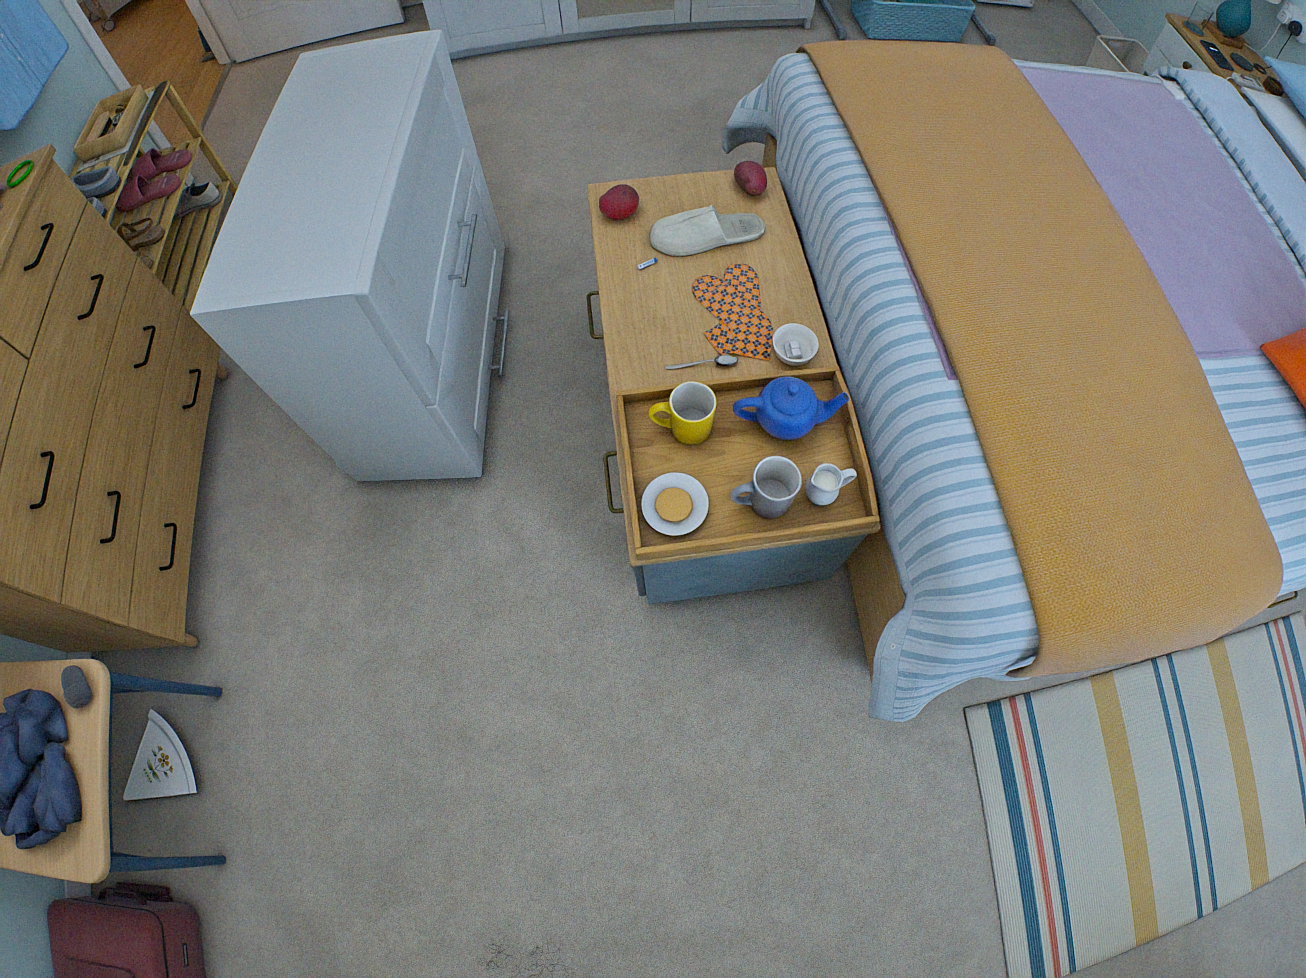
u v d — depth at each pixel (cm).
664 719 149.4
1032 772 141.0
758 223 141.9
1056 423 104.4
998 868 133.3
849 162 129.3
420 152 122.1
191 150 183.7
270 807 141.4
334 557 164.6
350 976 127.0
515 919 133.0
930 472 106.0
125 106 158.0
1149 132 136.0
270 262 104.6
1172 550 95.9
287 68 246.4
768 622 157.0
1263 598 94.7
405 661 154.9
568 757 146.5
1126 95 141.5
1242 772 136.2
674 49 237.3
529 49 240.0
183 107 174.5
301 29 244.3
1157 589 93.5
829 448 122.6
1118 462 101.8
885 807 140.4
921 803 140.3
